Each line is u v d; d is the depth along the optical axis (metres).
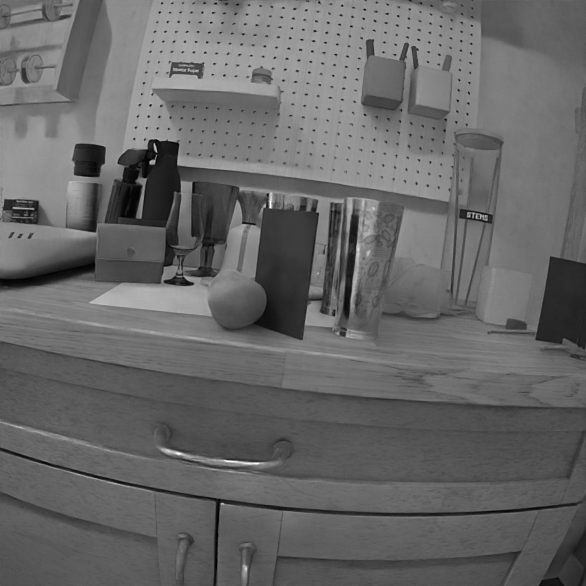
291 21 0.801
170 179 0.773
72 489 0.421
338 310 0.448
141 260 0.577
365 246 0.419
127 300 0.472
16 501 0.433
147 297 0.504
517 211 0.902
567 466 0.447
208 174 0.871
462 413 0.419
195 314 0.452
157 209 0.771
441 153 0.878
